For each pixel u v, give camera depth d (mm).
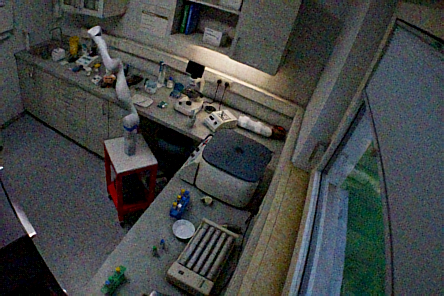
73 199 2361
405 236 364
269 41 1738
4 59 2351
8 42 2296
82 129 2631
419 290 264
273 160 2070
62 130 2805
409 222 376
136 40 2505
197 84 2257
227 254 1316
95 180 2606
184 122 2163
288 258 1012
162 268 1229
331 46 1894
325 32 1854
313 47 1956
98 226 2235
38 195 2261
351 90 1132
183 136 2496
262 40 1753
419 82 524
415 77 555
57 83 2418
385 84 756
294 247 1059
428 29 495
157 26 2339
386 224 439
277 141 2277
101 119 2425
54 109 2665
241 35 1787
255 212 1330
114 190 2319
